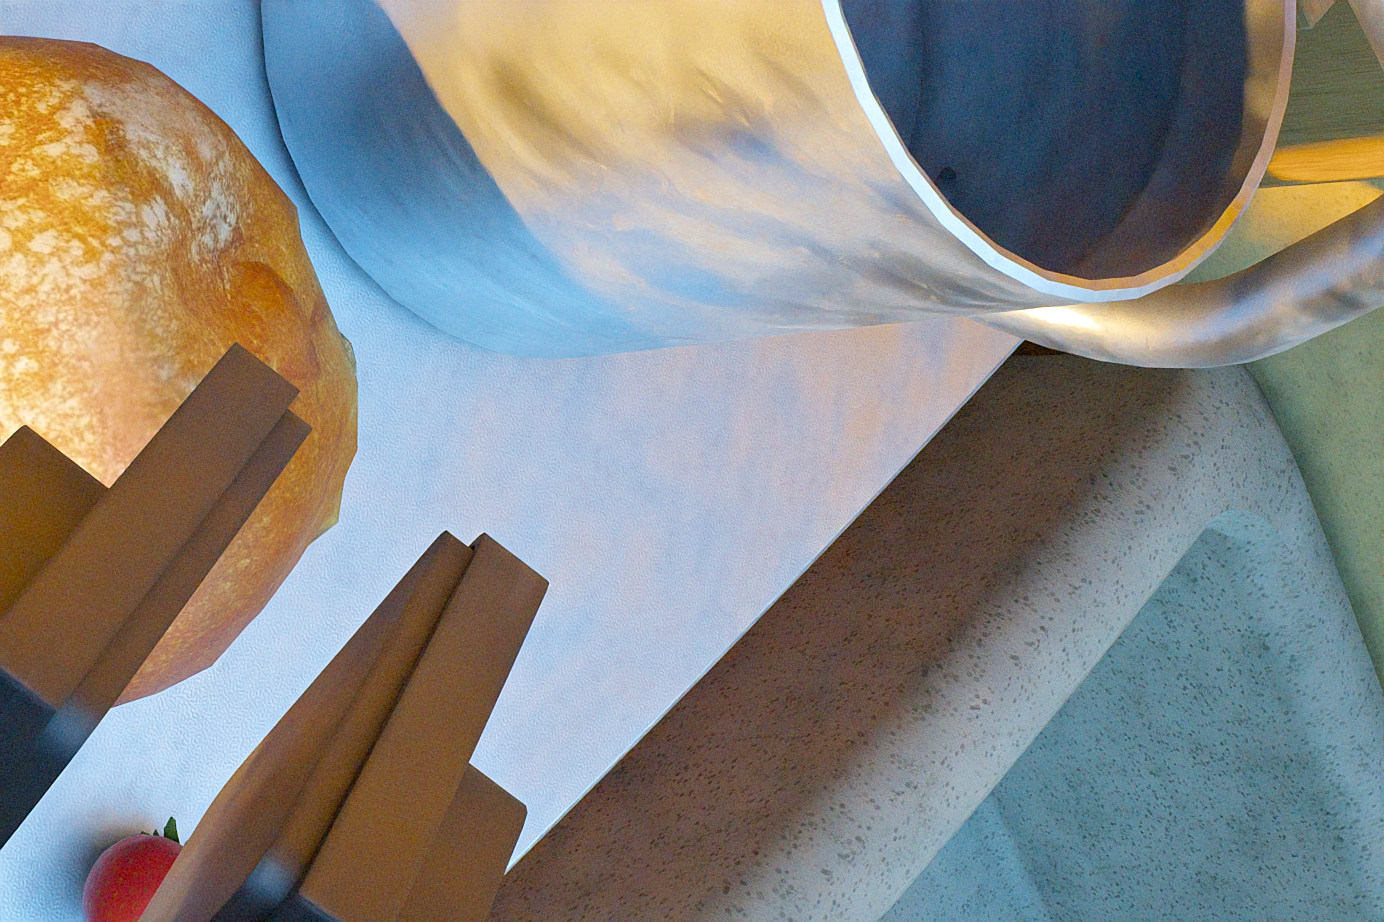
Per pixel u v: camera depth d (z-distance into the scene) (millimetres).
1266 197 505
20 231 288
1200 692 572
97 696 109
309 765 117
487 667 127
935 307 301
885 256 286
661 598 414
